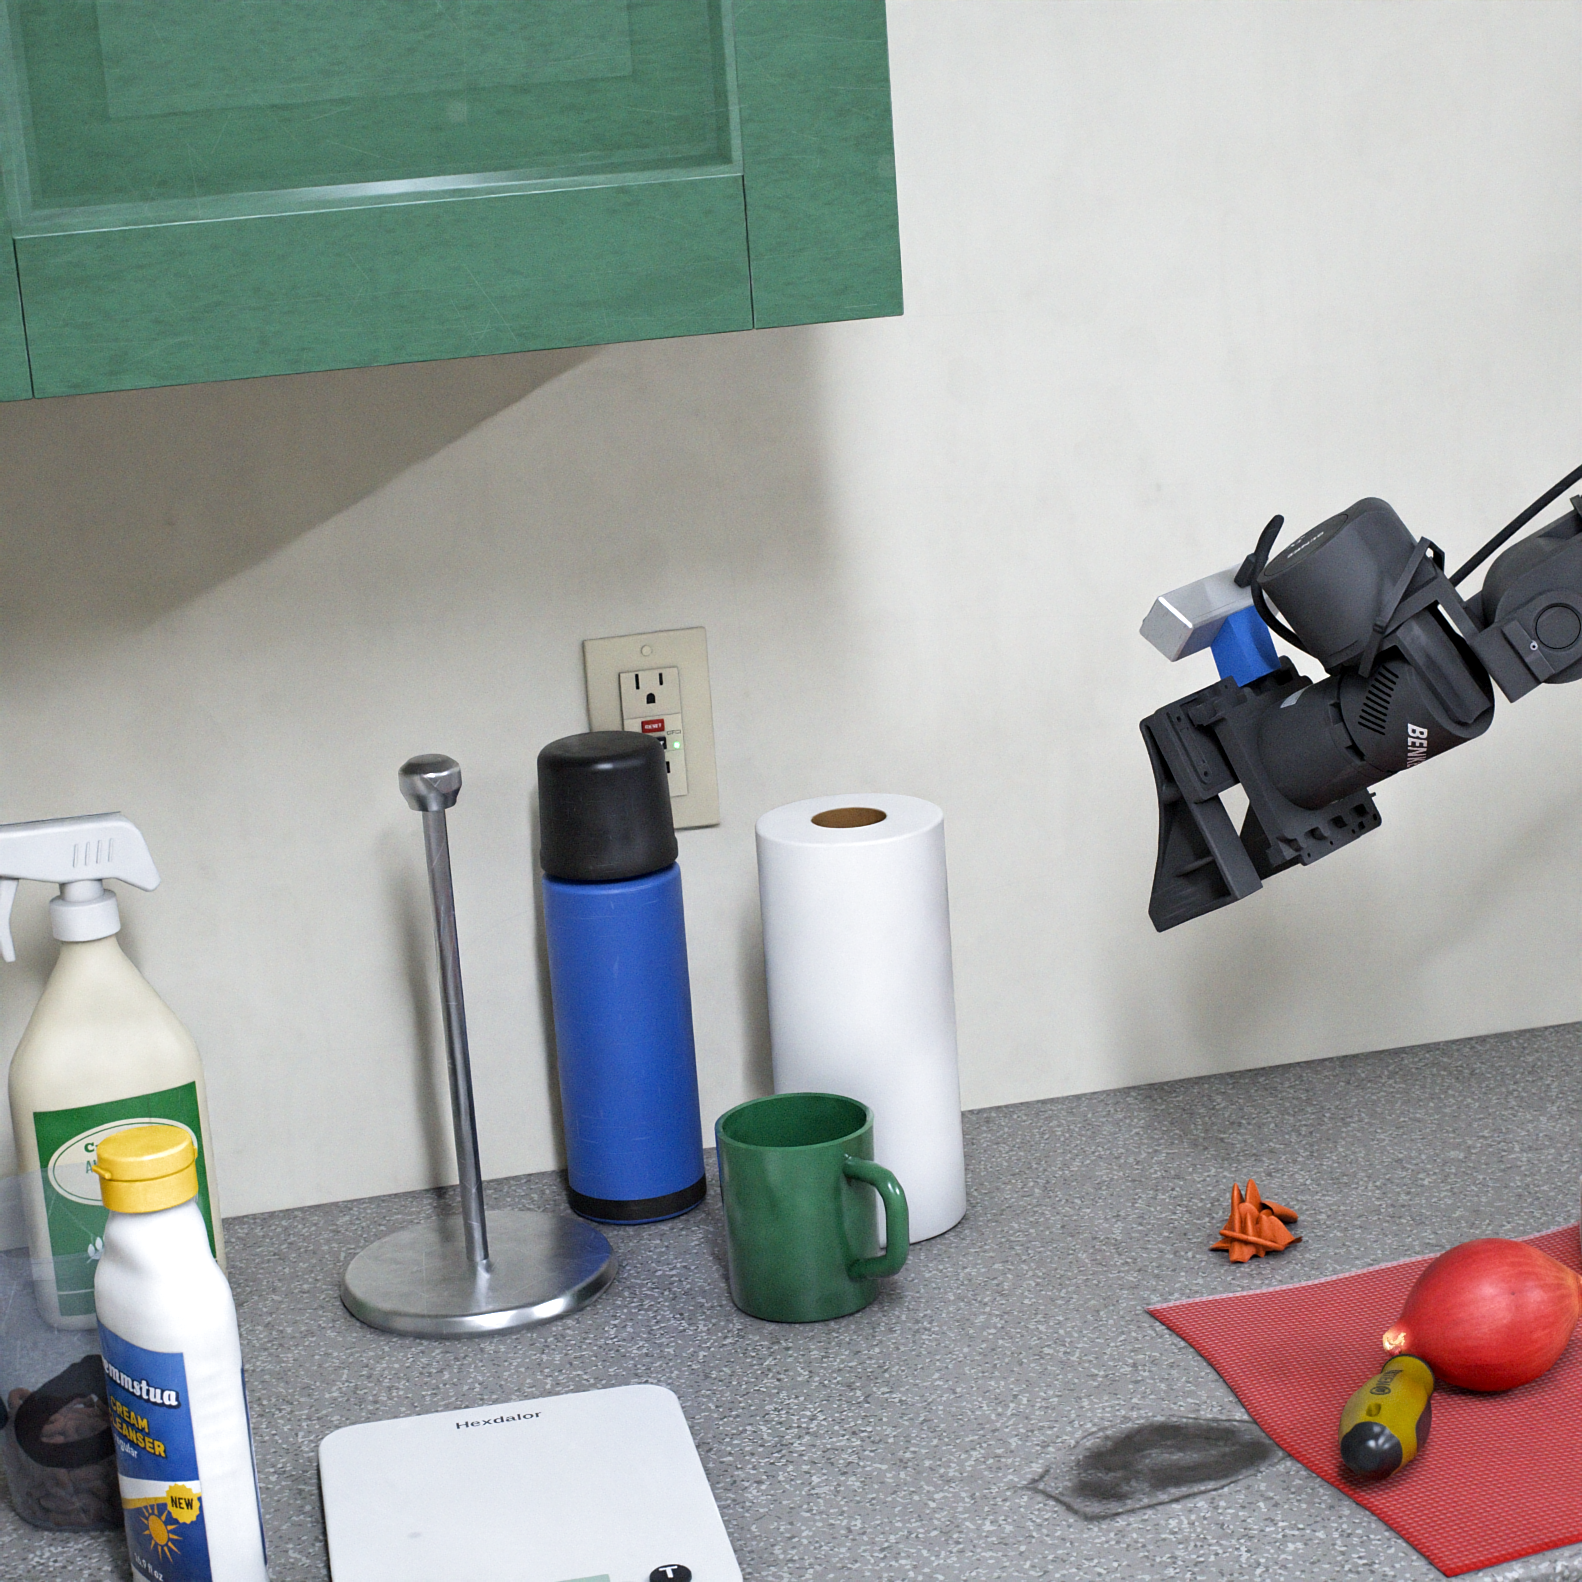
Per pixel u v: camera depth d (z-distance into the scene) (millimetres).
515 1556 1432
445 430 1809
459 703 1846
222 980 1854
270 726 1826
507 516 1828
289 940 1857
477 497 1822
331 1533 1464
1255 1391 1574
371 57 1432
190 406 1776
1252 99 1864
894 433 1864
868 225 1495
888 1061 1747
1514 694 1550
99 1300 1409
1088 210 1858
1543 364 1940
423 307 1461
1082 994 1970
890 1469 1526
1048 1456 1527
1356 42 1869
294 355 1453
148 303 1435
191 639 1806
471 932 1879
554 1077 1910
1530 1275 1530
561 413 1821
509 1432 1549
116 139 1419
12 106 1408
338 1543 1454
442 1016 1729
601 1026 1799
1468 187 1904
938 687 1905
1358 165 1887
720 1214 1836
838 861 1718
